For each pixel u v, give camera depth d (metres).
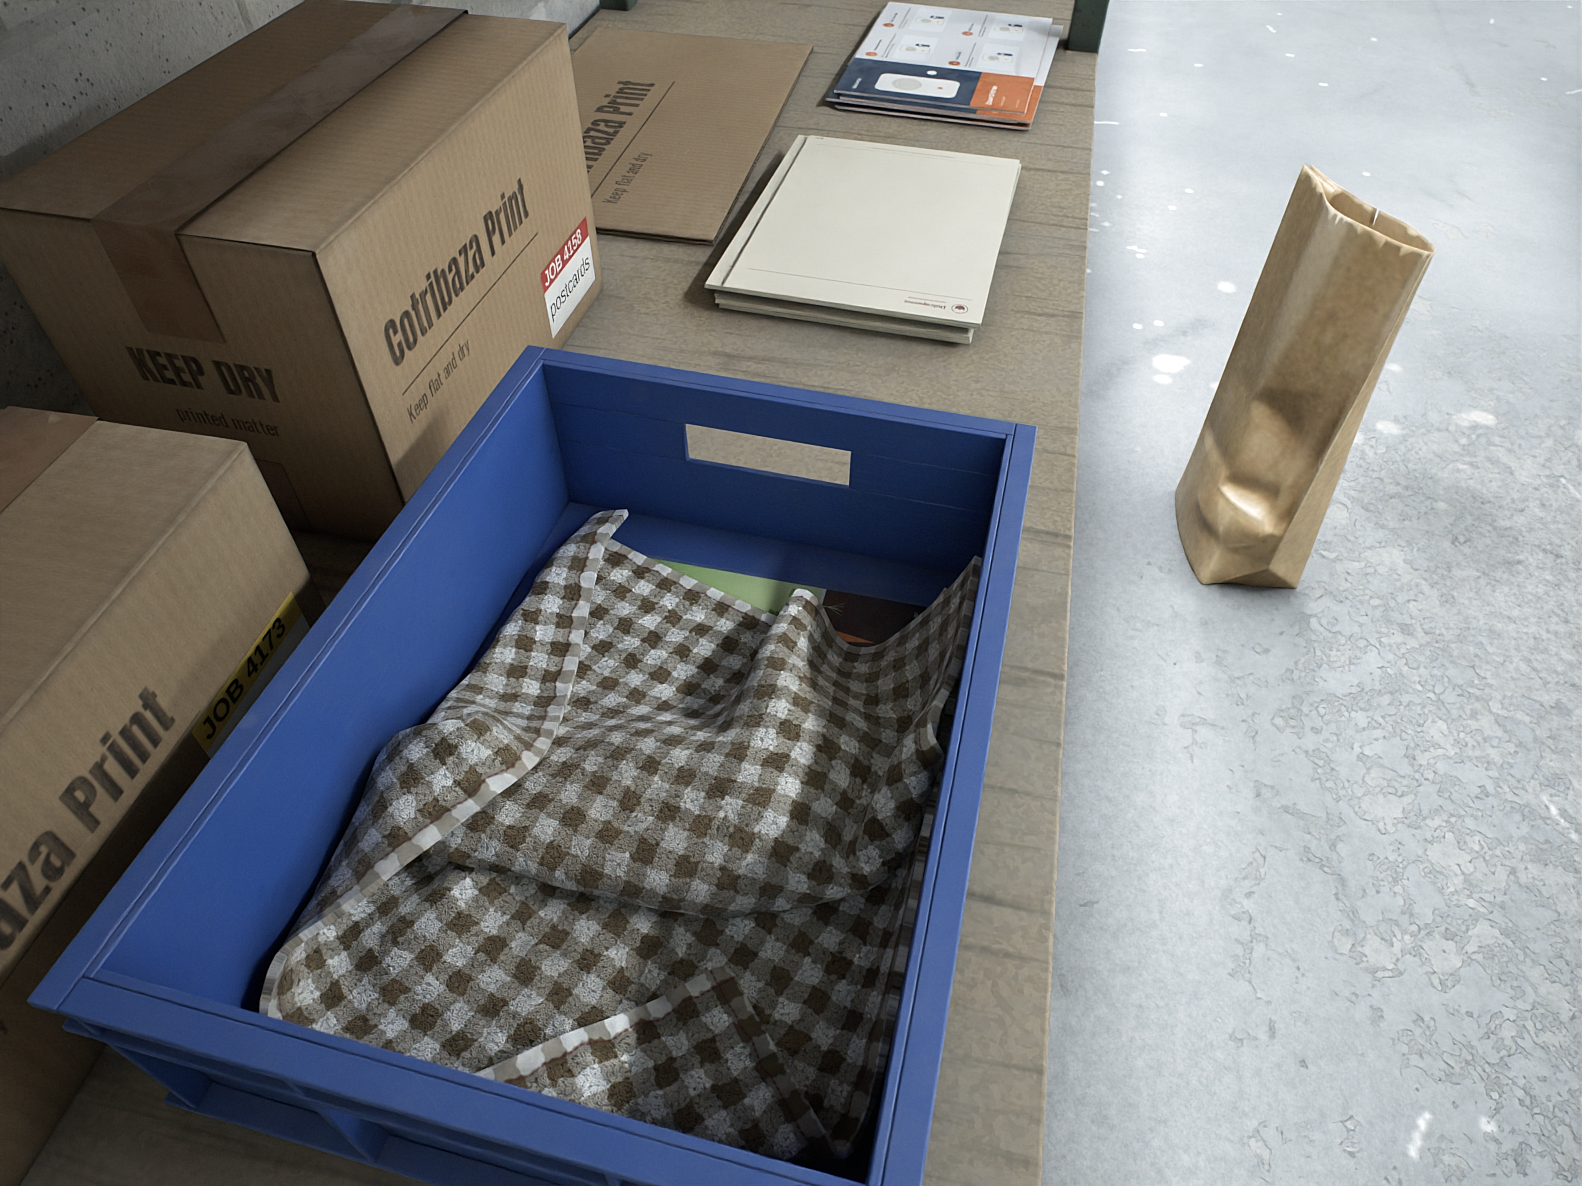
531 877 0.467
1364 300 0.759
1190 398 1.148
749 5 1.358
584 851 0.464
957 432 0.559
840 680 0.550
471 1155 0.405
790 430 0.587
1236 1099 0.648
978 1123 0.433
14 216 0.534
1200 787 0.803
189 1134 0.427
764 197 0.951
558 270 0.779
